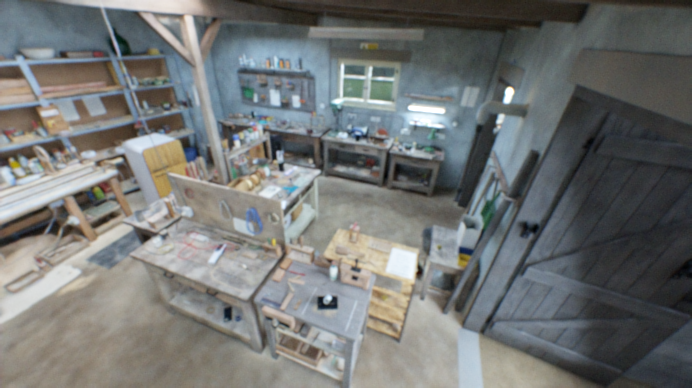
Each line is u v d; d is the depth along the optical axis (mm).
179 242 2343
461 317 2707
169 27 4691
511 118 2497
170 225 2601
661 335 1799
